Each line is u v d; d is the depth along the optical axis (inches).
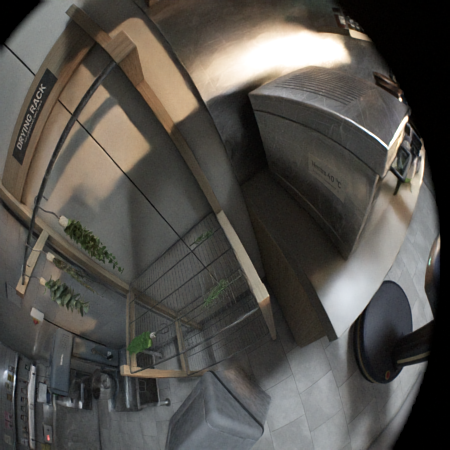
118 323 42.34
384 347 10.22
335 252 11.03
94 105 11.57
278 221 17.04
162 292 37.33
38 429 33.92
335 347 26.08
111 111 12.86
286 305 29.46
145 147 17.06
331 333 9.58
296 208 15.93
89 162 15.69
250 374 39.52
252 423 15.98
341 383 20.38
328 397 21.47
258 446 26.89
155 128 15.86
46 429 33.25
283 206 17.29
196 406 19.03
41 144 10.92
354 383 17.13
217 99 14.48
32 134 8.93
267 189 19.97
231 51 10.24
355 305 7.94
